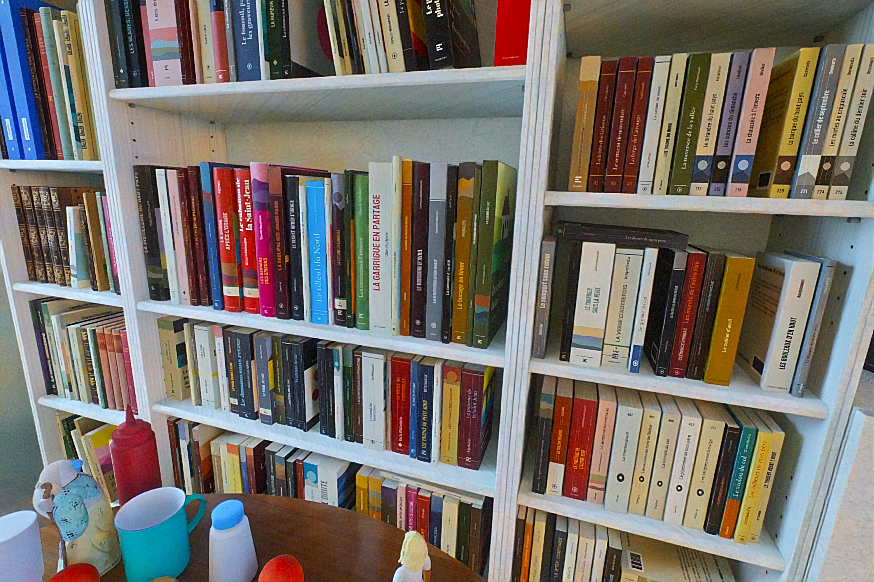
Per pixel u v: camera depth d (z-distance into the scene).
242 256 0.767
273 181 0.702
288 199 0.705
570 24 0.591
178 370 0.895
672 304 0.546
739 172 0.493
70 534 0.529
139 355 0.863
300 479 0.843
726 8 0.526
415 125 0.853
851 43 0.532
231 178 0.739
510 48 0.537
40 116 0.847
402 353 0.731
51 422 1.060
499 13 0.532
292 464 0.833
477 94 0.622
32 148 0.857
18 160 0.871
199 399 0.888
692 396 0.544
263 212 0.722
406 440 0.743
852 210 0.454
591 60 0.516
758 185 0.529
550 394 0.624
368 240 0.680
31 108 0.842
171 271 0.818
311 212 0.700
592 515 0.628
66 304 1.010
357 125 0.893
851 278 0.485
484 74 0.544
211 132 0.968
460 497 0.733
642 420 0.598
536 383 0.886
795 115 0.471
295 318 0.752
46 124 0.854
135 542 0.519
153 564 0.532
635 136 0.524
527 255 0.569
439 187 0.617
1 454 1.413
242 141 0.993
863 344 0.471
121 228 0.803
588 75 0.521
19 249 0.963
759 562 0.563
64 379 1.006
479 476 0.700
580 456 0.637
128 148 0.794
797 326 0.511
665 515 0.612
